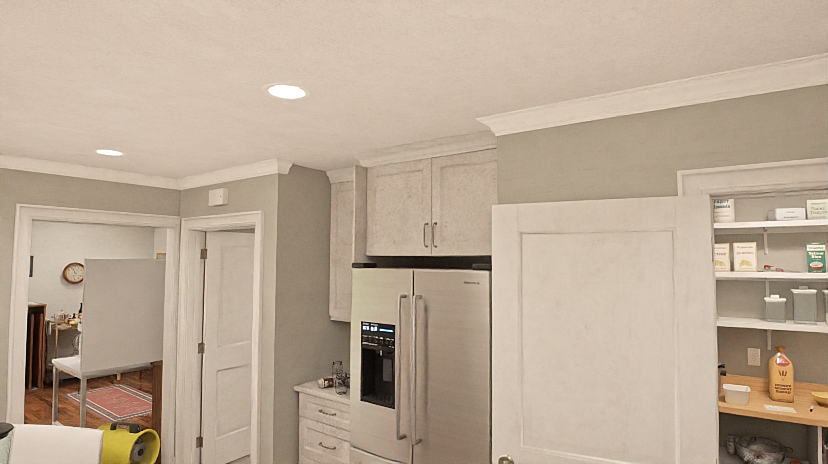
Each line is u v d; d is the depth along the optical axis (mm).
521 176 2097
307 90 1811
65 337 6563
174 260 3856
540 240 1875
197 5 1197
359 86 1777
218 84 1753
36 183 3094
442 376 2306
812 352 2857
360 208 2856
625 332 1711
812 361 2854
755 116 1584
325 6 1208
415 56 1511
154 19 1264
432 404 2331
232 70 1622
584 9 1211
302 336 3260
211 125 2296
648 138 1790
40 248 6358
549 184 2017
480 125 2287
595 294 1766
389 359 2623
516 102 1947
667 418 1634
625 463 1683
